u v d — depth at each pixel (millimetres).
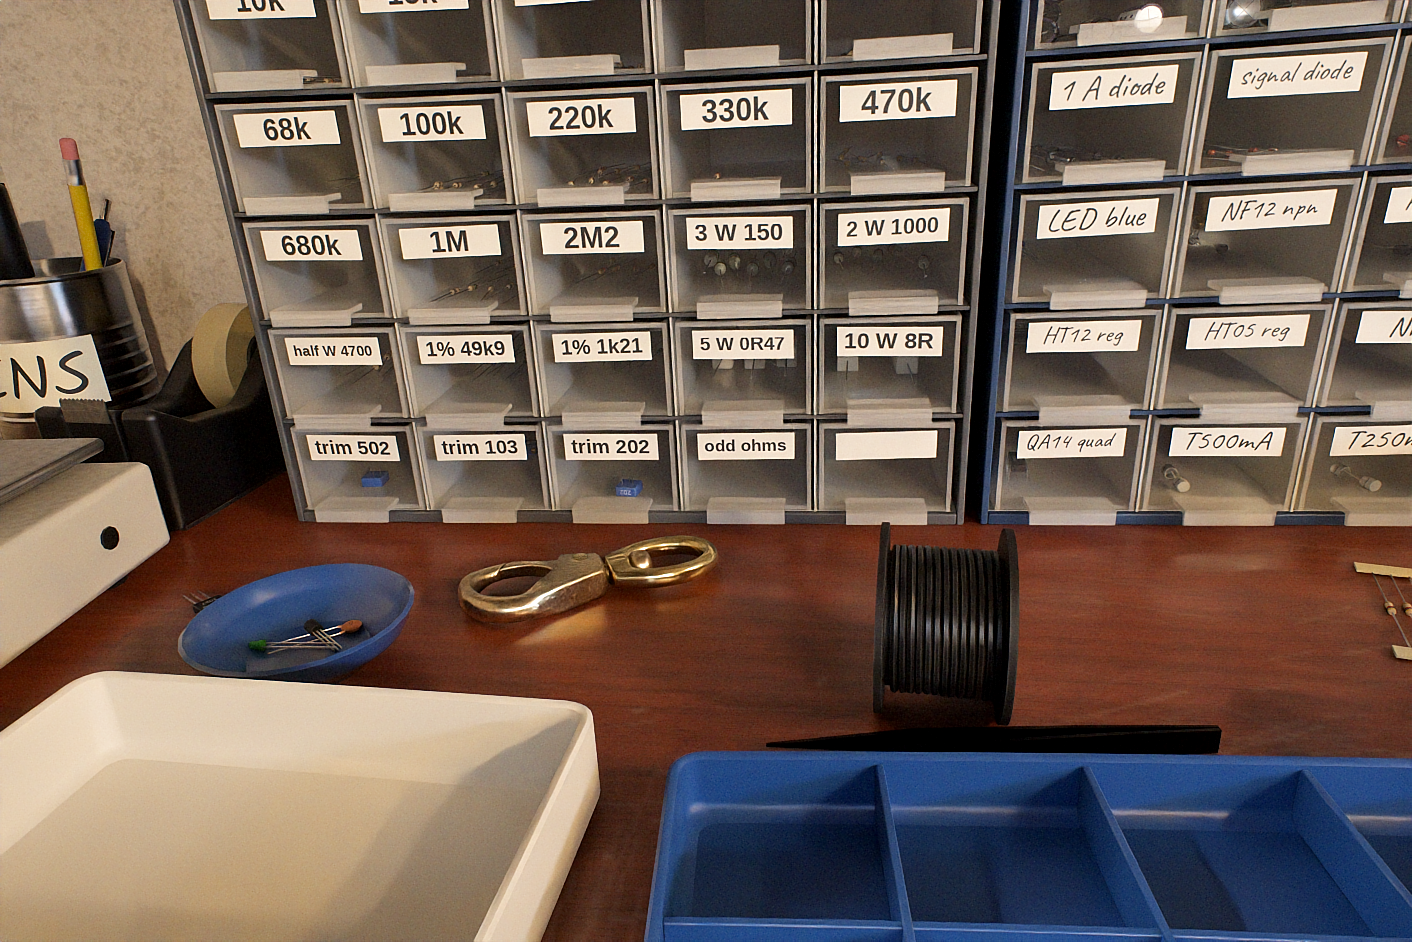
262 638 327
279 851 236
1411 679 285
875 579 355
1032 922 206
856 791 235
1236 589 336
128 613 359
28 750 252
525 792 251
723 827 235
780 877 220
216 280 580
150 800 256
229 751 270
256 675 282
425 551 396
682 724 279
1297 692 281
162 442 409
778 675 300
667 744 271
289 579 342
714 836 233
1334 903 208
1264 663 295
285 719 263
